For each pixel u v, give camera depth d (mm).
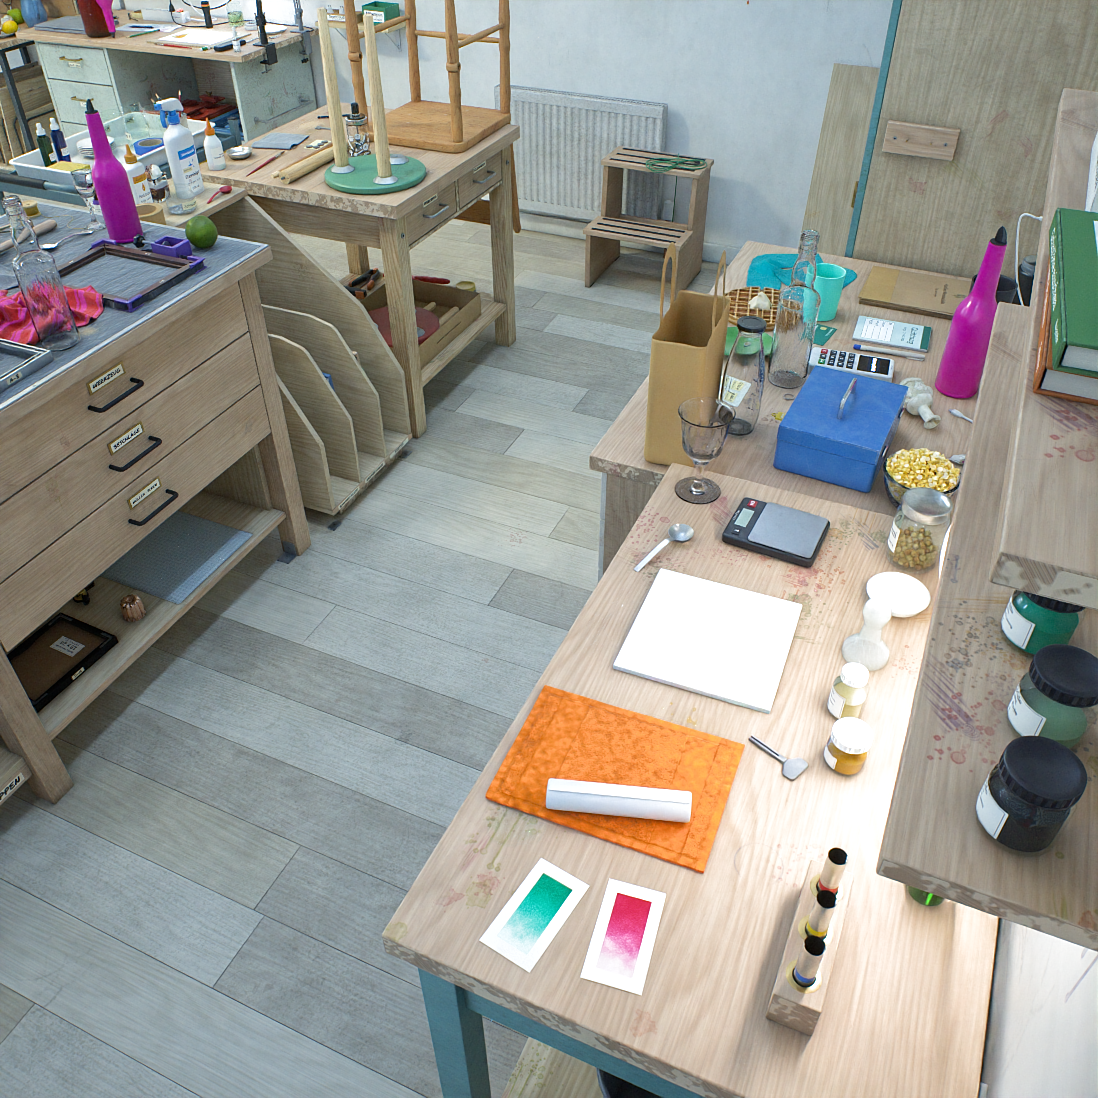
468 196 3133
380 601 2642
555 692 1192
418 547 2817
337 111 2756
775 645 1247
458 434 3268
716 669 1216
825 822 1053
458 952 942
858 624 1286
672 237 3895
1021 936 923
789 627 1272
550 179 4324
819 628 1281
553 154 4252
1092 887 585
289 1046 1742
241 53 4068
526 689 2397
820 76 3700
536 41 4072
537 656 2482
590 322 3883
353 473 2913
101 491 2028
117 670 2239
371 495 3010
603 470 1668
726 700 1183
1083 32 1849
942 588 793
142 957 1870
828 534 1431
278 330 2891
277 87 4395
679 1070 859
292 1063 1719
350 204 2768
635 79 3997
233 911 1945
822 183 3814
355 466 2891
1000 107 1984
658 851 1022
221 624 2577
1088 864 598
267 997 1811
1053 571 437
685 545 1413
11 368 1825
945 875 593
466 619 2587
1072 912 573
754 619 1284
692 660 1228
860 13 3517
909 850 607
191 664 2466
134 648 2291
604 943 948
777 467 1622
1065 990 739
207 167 2971
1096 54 1861
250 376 2375
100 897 1968
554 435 3260
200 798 2154
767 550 1383
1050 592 444
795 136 3869
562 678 1216
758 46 3727
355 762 2229
